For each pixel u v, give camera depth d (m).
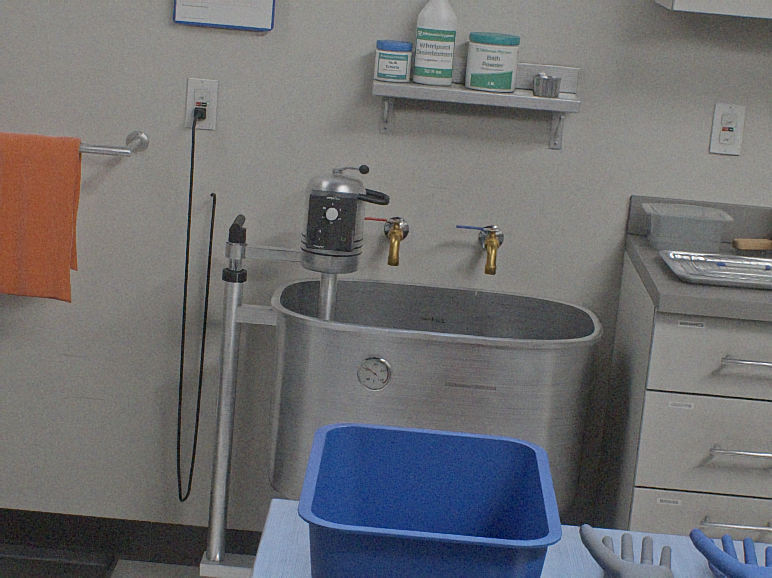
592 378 4.194
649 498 3.624
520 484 2.320
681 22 4.007
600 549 2.218
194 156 4.108
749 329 3.540
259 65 4.057
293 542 2.319
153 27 4.046
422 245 4.137
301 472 3.773
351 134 4.085
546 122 4.065
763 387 3.566
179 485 4.190
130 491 4.292
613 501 3.916
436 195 4.110
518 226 4.120
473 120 4.070
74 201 3.993
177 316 4.193
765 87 4.033
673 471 3.610
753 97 4.038
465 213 4.117
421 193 4.110
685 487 3.617
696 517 3.630
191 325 4.196
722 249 4.012
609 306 4.155
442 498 2.342
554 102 3.914
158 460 4.272
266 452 3.896
